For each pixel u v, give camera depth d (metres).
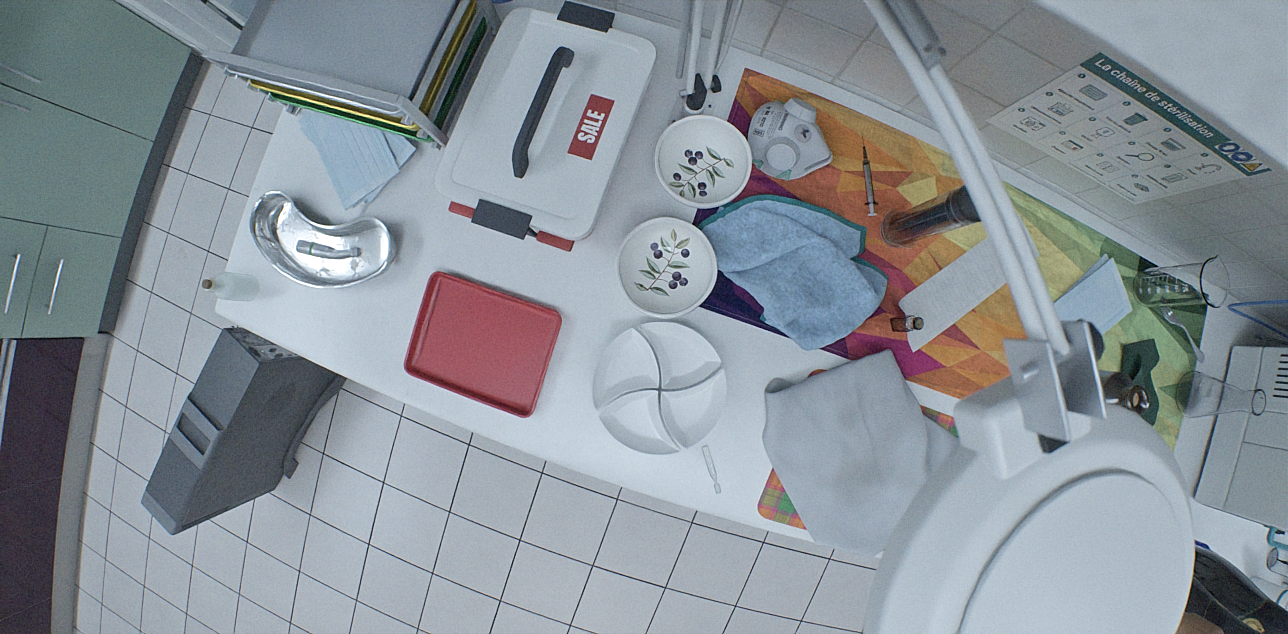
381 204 0.661
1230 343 0.659
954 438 0.642
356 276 0.654
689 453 0.651
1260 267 0.548
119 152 1.327
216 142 1.573
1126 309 0.652
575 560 1.530
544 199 0.569
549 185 0.570
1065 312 0.650
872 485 0.645
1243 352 0.626
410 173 0.662
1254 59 0.054
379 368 0.653
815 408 0.642
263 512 1.526
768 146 0.620
